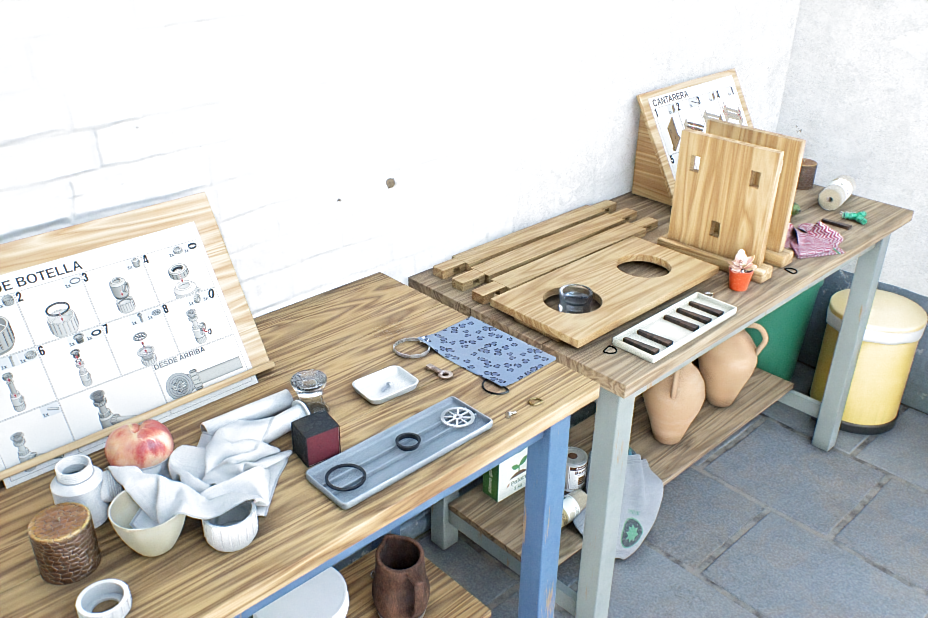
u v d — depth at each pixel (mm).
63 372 1352
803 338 3067
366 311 1780
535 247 2120
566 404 1490
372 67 1738
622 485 1830
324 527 1212
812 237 2228
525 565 1746
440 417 1444
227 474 1271
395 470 1320
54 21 1301
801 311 2956
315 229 1782
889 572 2321
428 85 1859
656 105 2386
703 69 2582
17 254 1342
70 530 1094
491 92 1994
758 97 2880
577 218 2290
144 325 1439
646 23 2310
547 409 1473
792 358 3071
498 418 1448
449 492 1428
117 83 1395
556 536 1706
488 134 2038
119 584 1086
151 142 1477
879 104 2763
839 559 2357
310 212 1758
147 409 1418
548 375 1568
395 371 1563
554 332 1736
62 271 1377
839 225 2304
